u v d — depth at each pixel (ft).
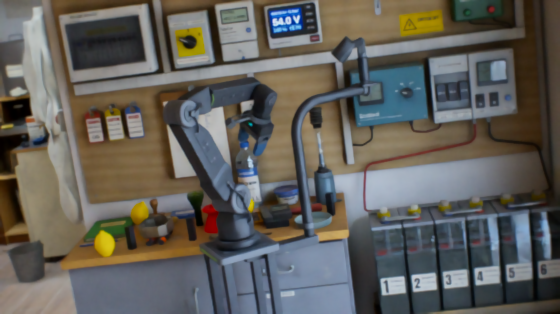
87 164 9.931
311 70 9.556
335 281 8.665
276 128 9.728
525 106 9.539
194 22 9.211
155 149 9.852
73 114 9.800
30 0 20.674
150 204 9.770
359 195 9.908
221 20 9.272
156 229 8.834
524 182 9.781
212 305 8.790
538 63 9.461
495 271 9.159
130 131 9.708
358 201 9.925
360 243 10.043
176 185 9.941
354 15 9.393
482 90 9.289
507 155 9.718
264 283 8.706
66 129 9.960
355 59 9.504
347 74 9.548
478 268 9.160
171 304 8.803
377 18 9.389
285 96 9.638
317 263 8.629
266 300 8.748
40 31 15.522
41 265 17.065
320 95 8.009
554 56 9.035
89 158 9.913
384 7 9.358
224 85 7.654
